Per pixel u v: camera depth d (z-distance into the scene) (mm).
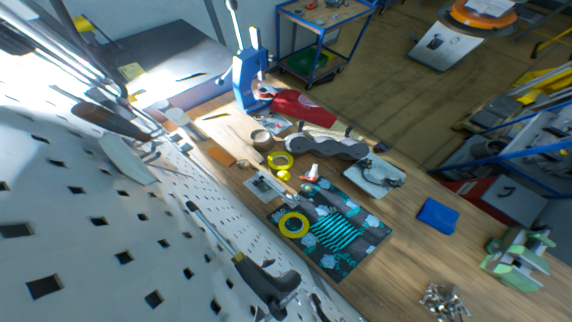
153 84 850
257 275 163
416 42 2450
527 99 1883
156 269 116
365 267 632
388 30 2715
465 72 2353
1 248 70
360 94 2145
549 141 1142
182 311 104
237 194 732
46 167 120
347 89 2175
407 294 601
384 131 1925
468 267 639
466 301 597
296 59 2043
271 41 1833
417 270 632
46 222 90
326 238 664
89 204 120
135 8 1025
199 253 167
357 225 688
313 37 2179
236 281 174
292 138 674
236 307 142
